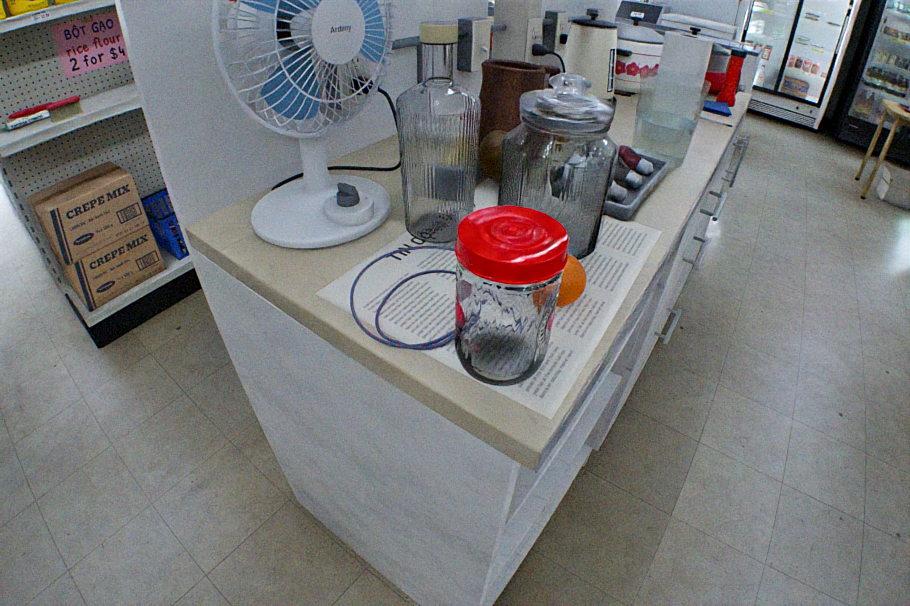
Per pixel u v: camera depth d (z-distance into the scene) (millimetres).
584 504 1220
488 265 331
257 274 549
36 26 1204
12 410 1352
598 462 1328
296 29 432
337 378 543
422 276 551
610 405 1131
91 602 911
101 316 1560
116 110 1335
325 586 1028
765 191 2952
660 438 1390
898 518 1086
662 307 1067
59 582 933
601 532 1152
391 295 522
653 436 1397
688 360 1663
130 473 1225
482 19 952
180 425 1382
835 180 3266
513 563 995
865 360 1642
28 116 1211
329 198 630
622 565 1076
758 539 1100
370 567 1074
